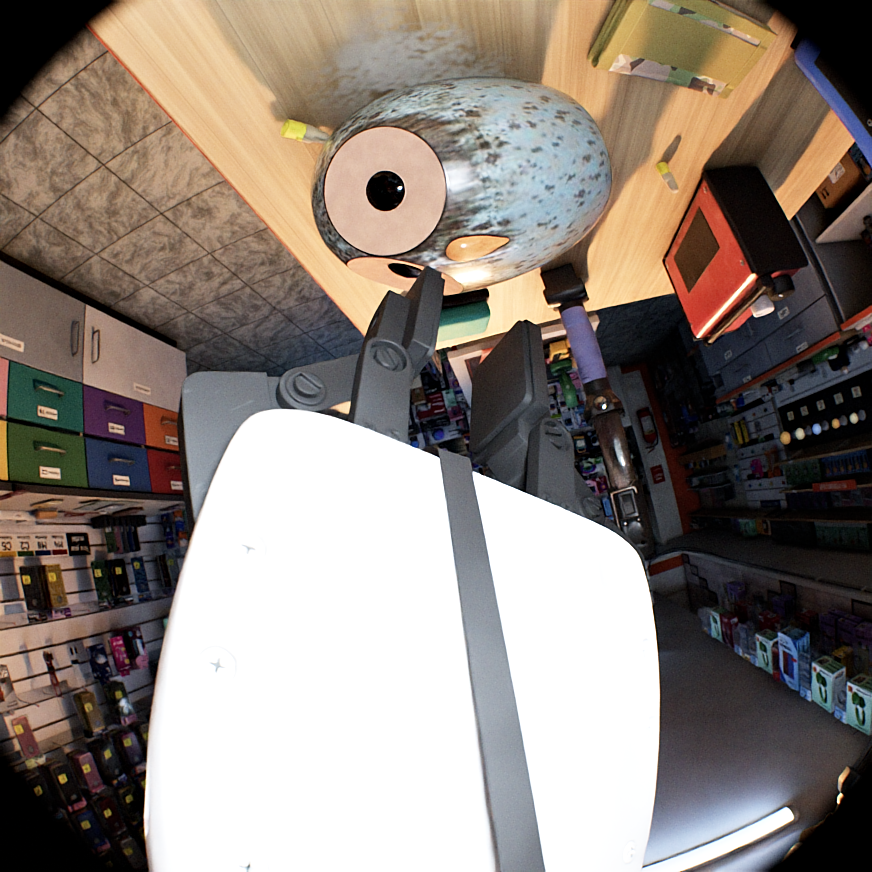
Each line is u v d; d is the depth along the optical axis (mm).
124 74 730
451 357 1746
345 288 477
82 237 1234
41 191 939
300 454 77
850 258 1540
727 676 2032
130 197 1176
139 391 1785
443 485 87
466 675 65
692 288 487
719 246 387
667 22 177
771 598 2522
